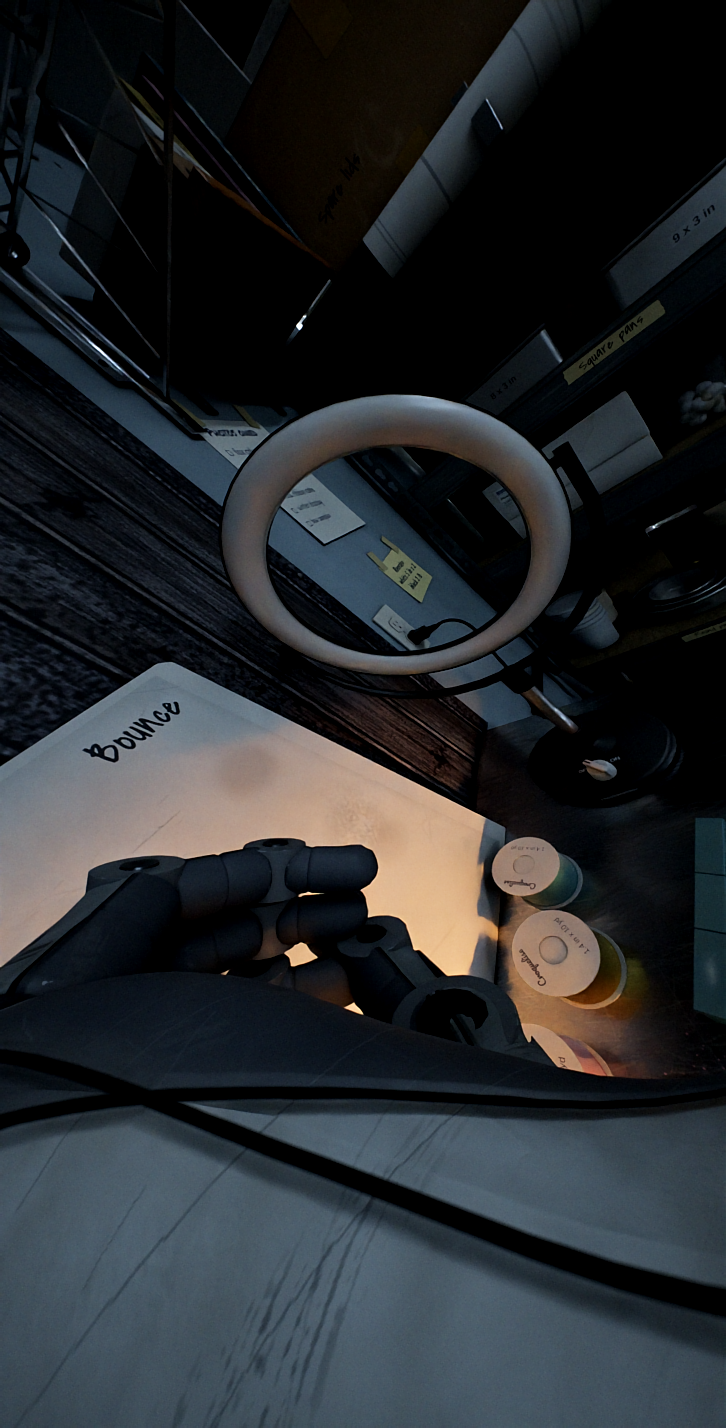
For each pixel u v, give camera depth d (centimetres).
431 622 76.7
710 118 70.8
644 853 34.4
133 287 47.1
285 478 26.3
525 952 30.3
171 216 39.0
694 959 24.5
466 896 37.2
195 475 50.1
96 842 24.1
